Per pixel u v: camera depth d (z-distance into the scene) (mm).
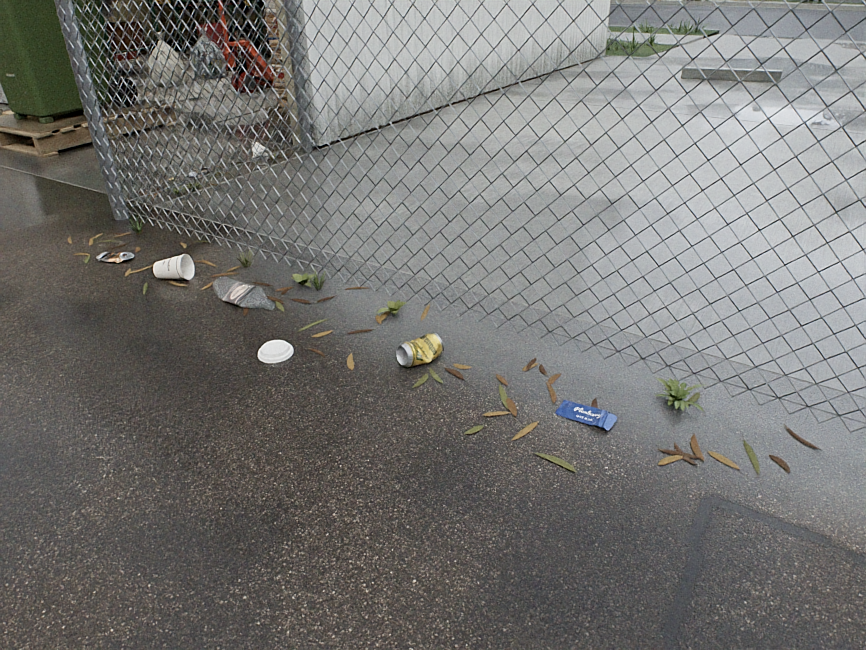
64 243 2373
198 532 1103
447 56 4346
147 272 2103
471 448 1281
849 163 3033
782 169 2954
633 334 1658
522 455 1257
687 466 1212
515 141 3536
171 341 1694
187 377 1538
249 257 2117
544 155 3255
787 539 1045
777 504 1115
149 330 1751
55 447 1315
